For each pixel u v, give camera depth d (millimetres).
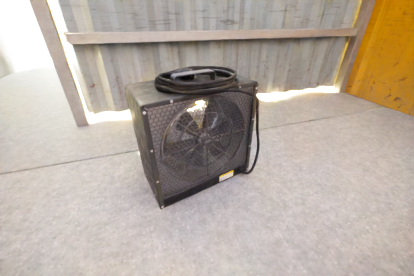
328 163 687
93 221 490
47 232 464
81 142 804
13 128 907
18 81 1592
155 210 518
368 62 1187
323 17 1119
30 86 1474
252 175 634
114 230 469
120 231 467
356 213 510
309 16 1089
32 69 1973
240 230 469
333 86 1474
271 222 487
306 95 1300
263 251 426
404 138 831
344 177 626
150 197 556
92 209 521
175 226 478
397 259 412
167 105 408
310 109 1098
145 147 449
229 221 490
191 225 480
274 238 452
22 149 760
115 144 791
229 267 399
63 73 800
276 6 998
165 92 419
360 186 592
